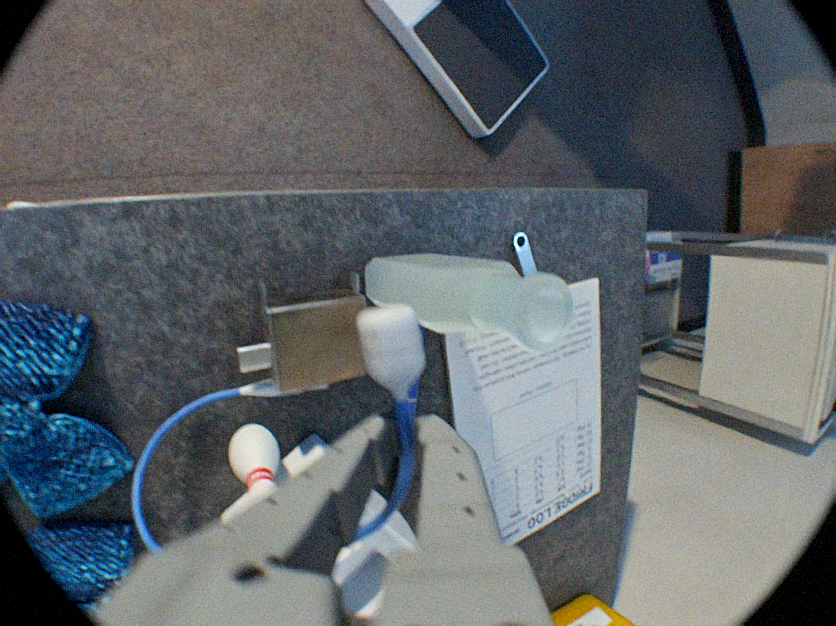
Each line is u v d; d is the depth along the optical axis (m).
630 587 0.562
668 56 1.666
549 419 0.327
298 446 0.236
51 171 0.787
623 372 0.372
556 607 0.382
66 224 0.173
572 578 0.386
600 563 0.406
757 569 0.537
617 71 1.522
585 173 1.500
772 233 1.783
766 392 0.850
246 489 0.227
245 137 0.967
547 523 0.353
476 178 1.283
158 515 0.206
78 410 0.183
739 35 1.786
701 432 0.975
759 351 0.860
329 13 1.015
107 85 0.815
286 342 0.199
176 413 0.200
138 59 0.835
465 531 0.067
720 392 0.952
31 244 0.166
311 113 1.031
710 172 1.913
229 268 0.210
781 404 0.820
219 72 0.919
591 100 1.473
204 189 0.941
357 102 1.081
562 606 0.387
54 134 0.779
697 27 1.758
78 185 0.817
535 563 0.354
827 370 0.724
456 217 0.268
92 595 0.175
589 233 0.328
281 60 0.979
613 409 0.373
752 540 0.604
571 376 0.332
